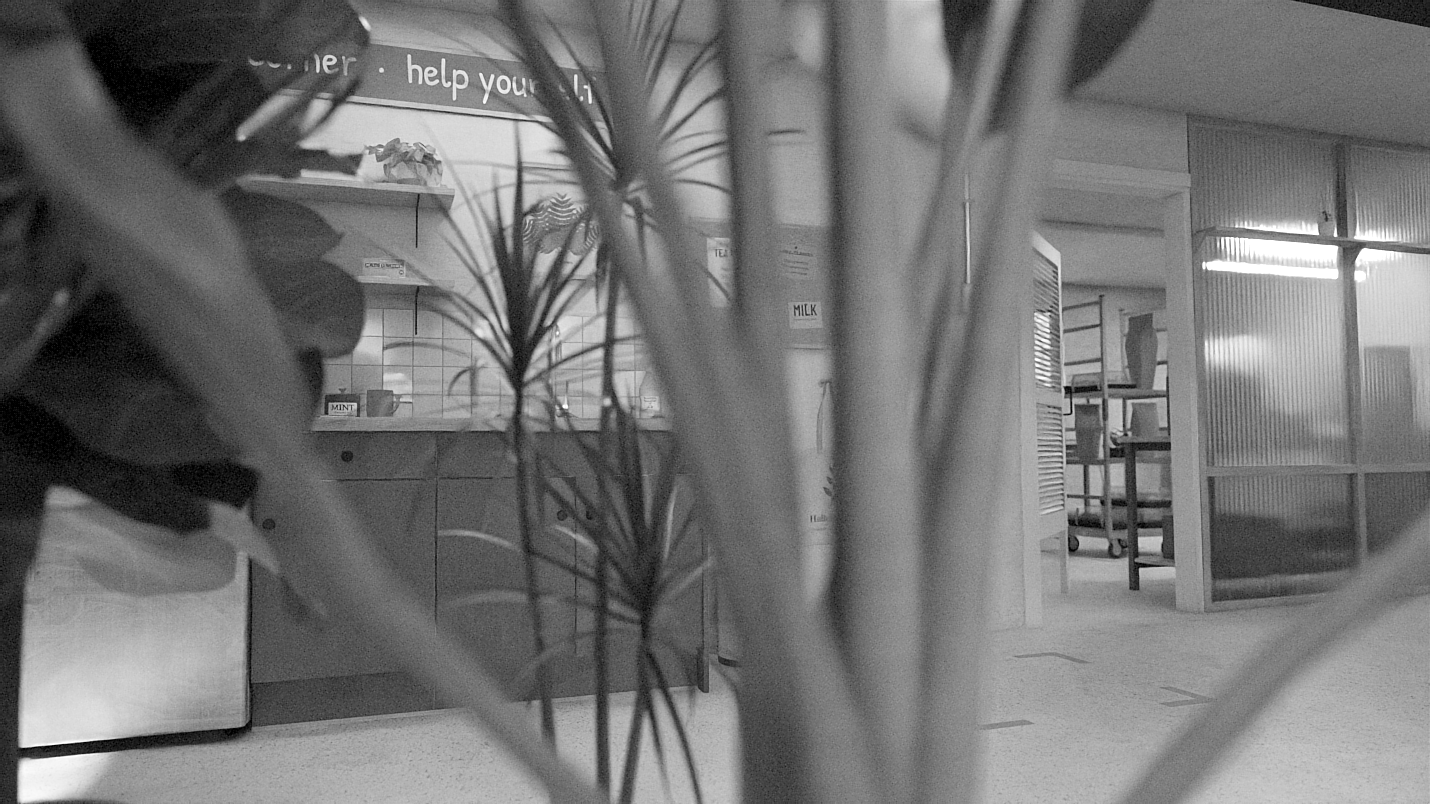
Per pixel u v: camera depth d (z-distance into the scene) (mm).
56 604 2521
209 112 712
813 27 824
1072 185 4521
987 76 683
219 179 805
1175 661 3541
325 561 2780
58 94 473
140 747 2610
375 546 2827
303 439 474
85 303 1211
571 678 3063
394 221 3429
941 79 794
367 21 3432
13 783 1079
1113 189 4597
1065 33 522
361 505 2820
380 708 2870
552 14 3576
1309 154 5385
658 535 1181
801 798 454
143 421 853
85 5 958
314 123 903
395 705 2884
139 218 462
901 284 522
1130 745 2551
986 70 683
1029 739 2611
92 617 2547
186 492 1118
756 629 501
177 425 872
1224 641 3895
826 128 535
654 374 522
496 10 3543
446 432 2910
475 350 3490
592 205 523
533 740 486
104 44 1118
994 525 508
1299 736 2617
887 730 494
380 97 3418
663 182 330
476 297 3511
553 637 2986
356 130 3401
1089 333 9614
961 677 498
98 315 1231
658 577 1234
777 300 540
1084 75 733
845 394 520
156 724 2584
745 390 370
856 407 514
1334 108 4651
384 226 3417
